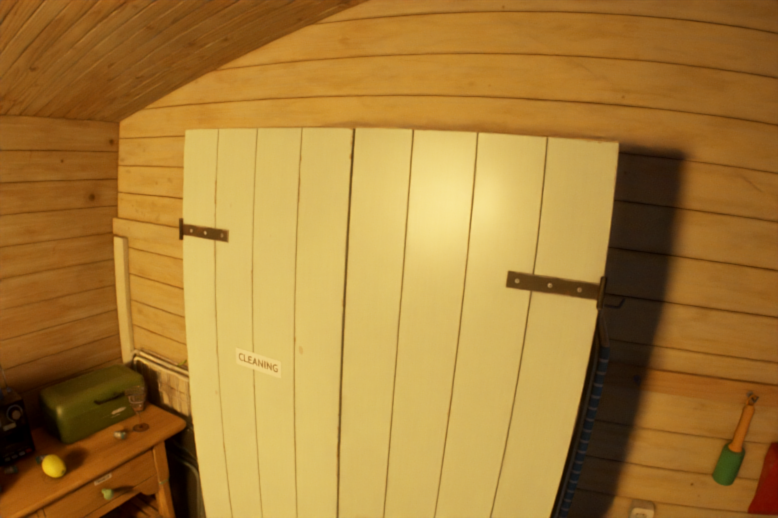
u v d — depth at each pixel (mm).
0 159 1228
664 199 966
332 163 691
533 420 615
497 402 634
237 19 1132
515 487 638
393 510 733
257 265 775
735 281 916
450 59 1126
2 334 1294
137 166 1665
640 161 978
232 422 860
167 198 1605
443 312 650
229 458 884
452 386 660
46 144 1392
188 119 1515
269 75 1353
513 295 606
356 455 746
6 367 1308
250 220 769
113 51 1095
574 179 555
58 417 1290
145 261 1706
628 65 956
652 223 984
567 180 559
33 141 1339
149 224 1623
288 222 737
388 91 1205
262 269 771
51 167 1428
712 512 974
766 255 877
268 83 1358
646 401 1032
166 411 1672
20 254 1349
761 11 798
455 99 1136
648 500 1053
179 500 1731
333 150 687
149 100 1551
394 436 710
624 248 1021
